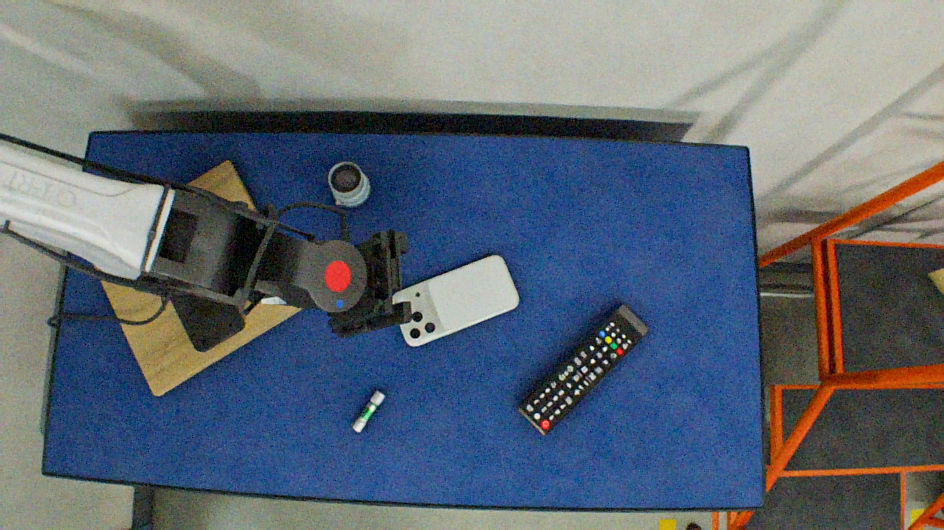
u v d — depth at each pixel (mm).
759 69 710
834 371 1035
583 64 729
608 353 716
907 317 1044
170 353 725
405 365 736
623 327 722
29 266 1168
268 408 727
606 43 681
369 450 716
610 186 778
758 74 722
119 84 795
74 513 1313
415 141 792
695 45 671
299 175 785
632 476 707
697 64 711
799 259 1656
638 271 756
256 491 707
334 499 705
